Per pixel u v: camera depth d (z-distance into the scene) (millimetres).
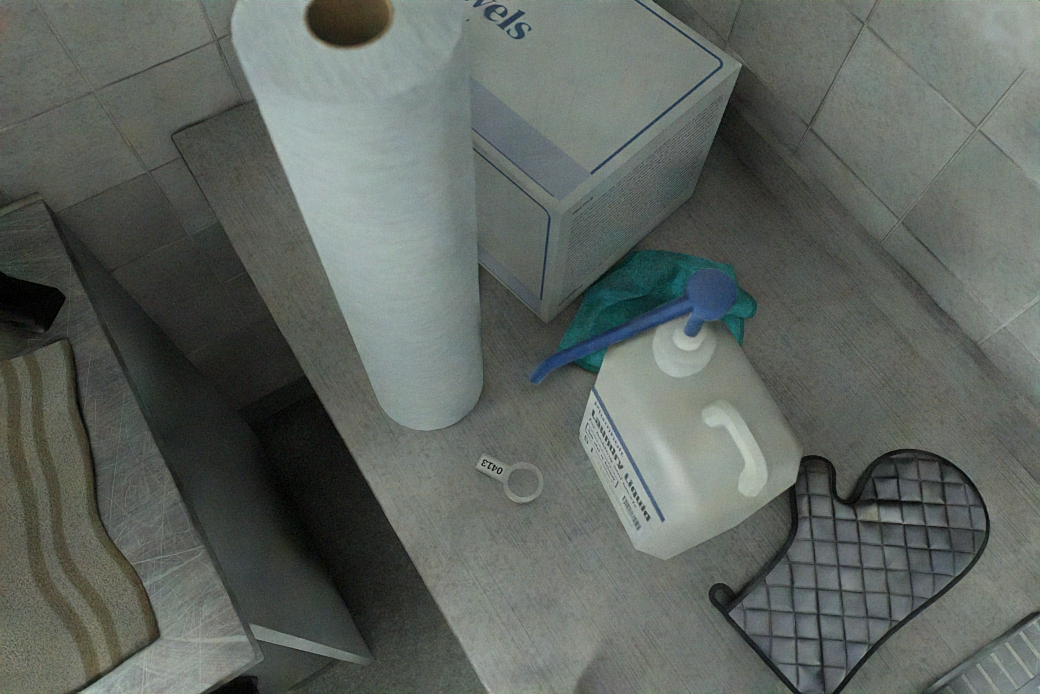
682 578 772
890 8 716
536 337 877
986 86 672
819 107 860
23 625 732
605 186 716
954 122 717
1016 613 767
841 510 778
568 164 707
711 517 600
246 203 941
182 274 1215
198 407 1199
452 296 588
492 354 867
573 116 730
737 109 947
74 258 927
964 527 773
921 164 774
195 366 1441
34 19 778
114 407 829
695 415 615
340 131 390
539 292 837
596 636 747
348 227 472
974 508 782
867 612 737
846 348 883
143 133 962
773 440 608
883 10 723
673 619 756
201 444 1054
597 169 706
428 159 433
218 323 1373
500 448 822
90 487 787
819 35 804
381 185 434
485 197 777
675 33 778
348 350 864
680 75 755
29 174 917
